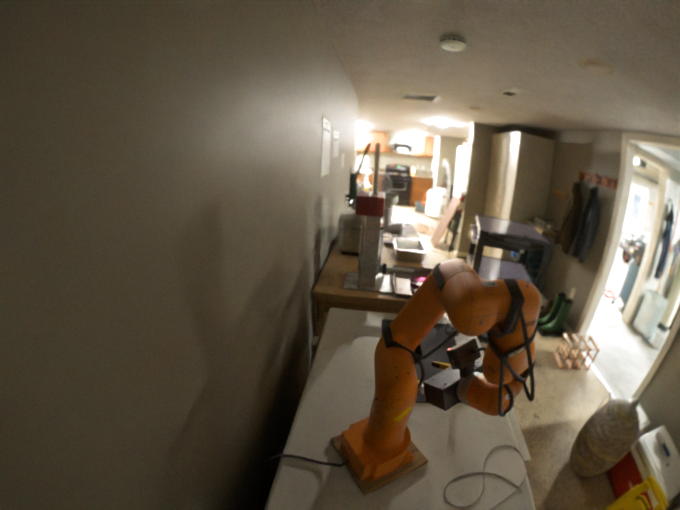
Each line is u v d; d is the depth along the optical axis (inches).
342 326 42.15
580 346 66.82
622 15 10.05
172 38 9.37
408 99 103.04
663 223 66.67
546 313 98.53
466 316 14.27
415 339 21.01
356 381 31.53
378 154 44.54
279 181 28.83
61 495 3.88
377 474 18.98
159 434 11.29
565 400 58.10
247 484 22.68
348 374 32.63
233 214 19.72
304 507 16.77
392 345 20.44
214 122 15.26
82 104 6.05
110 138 7.93
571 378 65.77
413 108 124.63
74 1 3.34
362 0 29.19
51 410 5.16
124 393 9.31
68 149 6.05
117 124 8.08
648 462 18.77
